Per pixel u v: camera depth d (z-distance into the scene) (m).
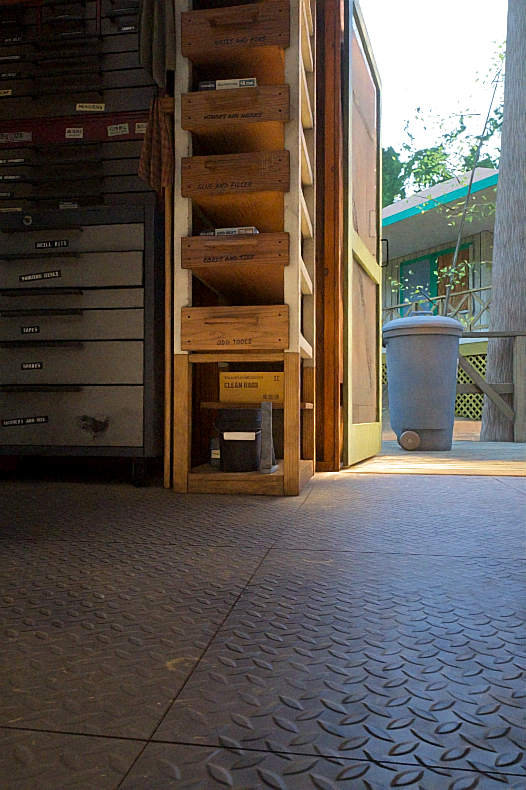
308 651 0.589
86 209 1.824
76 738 0.434
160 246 1.842
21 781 0.385
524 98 4.859
